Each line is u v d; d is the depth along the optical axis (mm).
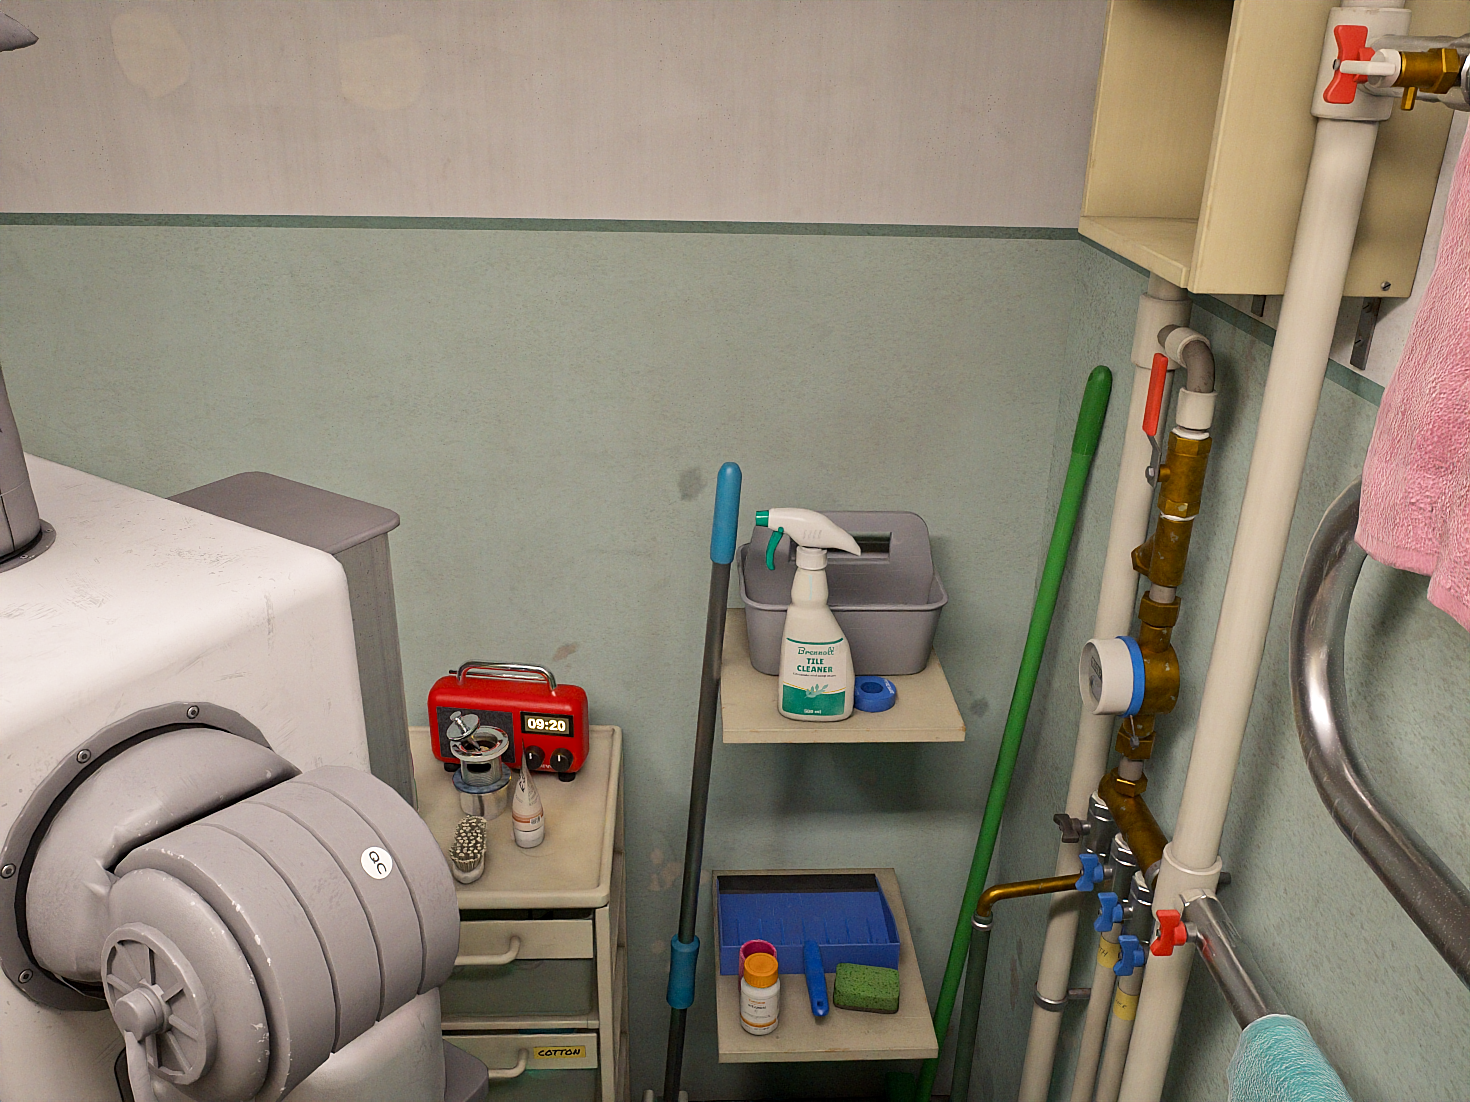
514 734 1490
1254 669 844
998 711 1679
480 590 1564
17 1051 448
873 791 1723
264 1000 385
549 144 1347
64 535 542
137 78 1297
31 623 464
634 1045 1898
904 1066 1946
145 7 1269
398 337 1426
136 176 1338
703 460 1507
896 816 1743
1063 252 1424
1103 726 1185
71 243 1363
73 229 1356
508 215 1376
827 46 1320
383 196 1360
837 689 1318
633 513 1531
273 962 381
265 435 1466
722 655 1472
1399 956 780
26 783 424
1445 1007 731
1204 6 911
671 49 1313
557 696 1482
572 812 1463
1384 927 797
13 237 1356
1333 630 729
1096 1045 1197
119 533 545
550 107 1331
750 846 1752
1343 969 847
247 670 498
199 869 389
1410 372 609
